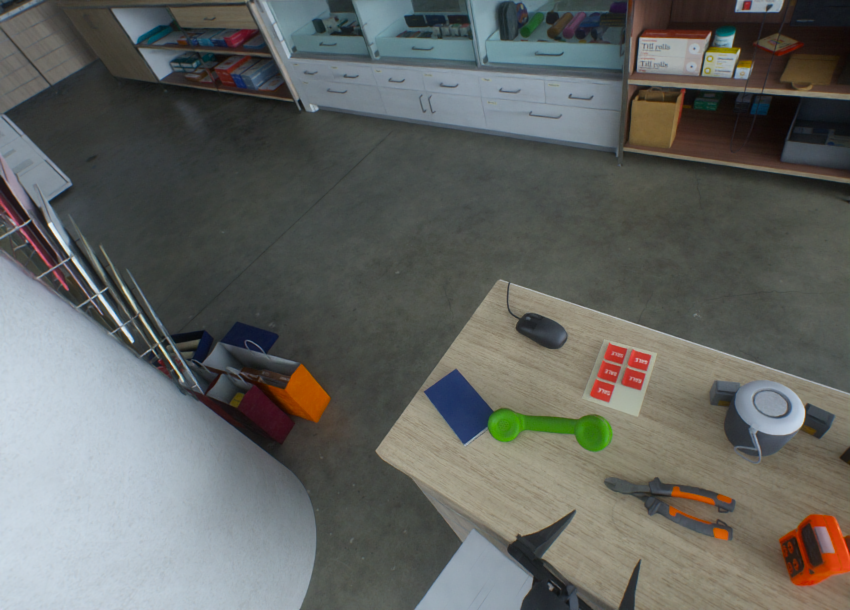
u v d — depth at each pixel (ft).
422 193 10.069
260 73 14.722
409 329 7.777
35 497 2.836
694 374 2.904
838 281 6.500
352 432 6.810
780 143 7.858
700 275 7.098
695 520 2.341
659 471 2.603
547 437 2.873
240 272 9.821
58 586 3.039
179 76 17.454
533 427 2.880
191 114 15.977
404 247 9.102
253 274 9.676
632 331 3.196
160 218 12.023
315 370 7.697
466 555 2.771
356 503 6.133
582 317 3.363
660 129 8.261
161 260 10.798
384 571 5.536
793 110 8.300
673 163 8.806
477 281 8.095
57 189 14.126
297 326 8.432
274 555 5.027
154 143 15.153
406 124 12.107
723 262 7.148
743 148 7.993
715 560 2.291
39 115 19.874
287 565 5.244
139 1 14.390
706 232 7.590
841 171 7.166
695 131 8.570
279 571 5.099
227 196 11.931
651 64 7.670
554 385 3.080
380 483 6.227
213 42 14.280
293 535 5.442
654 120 8.198
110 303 3.885
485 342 3.424
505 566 2.687
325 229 10.072
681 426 2.727
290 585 5.293
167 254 10.897
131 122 16.826
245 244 10.417
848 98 6.335
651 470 2.616
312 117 13.652
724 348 6.279
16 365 2.816
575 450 2.784
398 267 8.785
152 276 10.479
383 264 8.936
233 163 12.994
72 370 3.193
